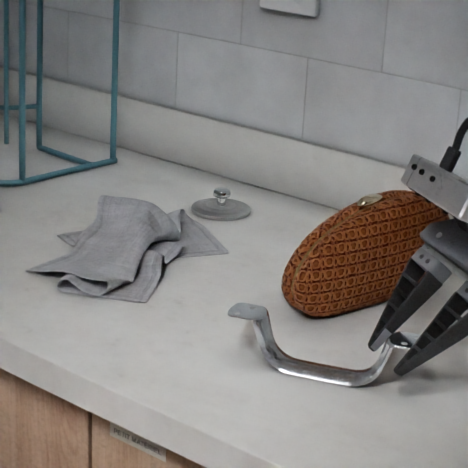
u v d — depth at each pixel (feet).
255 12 4.474
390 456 2.709
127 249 3.685
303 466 2.648
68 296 3.504
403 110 4.164
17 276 3.629
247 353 3.199
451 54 3.986
